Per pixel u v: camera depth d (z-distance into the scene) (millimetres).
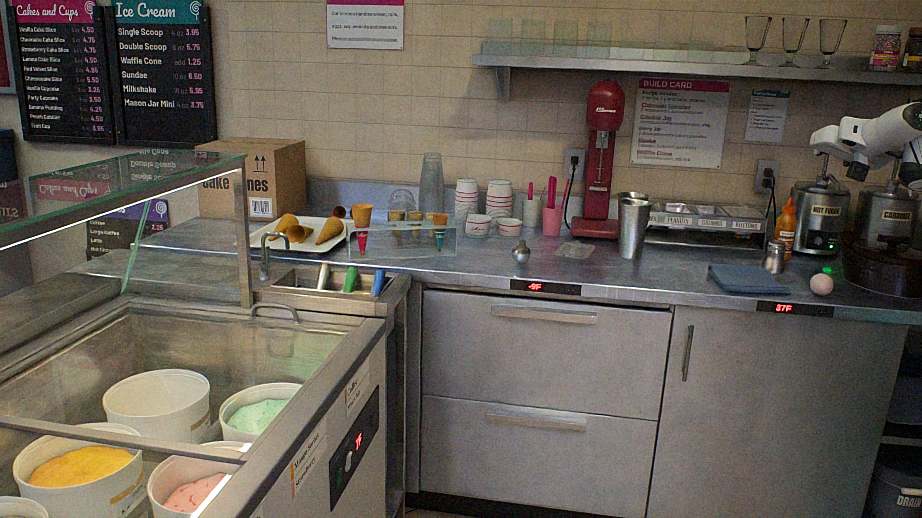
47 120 2855
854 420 1891
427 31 2491
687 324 1901
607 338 1954
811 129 2349
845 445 1916
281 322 1676
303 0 2539
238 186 1649
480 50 2476
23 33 2762
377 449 1717
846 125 1669
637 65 2168
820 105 2323
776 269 2028
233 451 1135
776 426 1937
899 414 2030
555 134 2512
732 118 2387
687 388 1953
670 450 2017
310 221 2434
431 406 2118
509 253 2155
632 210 2077
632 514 2100
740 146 2408
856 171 1686
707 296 1844
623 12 2354
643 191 2513
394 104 2588
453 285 2016
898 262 1842
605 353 1968
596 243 2302
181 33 2643
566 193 2566
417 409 2130
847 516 1975
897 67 2231
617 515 2134
